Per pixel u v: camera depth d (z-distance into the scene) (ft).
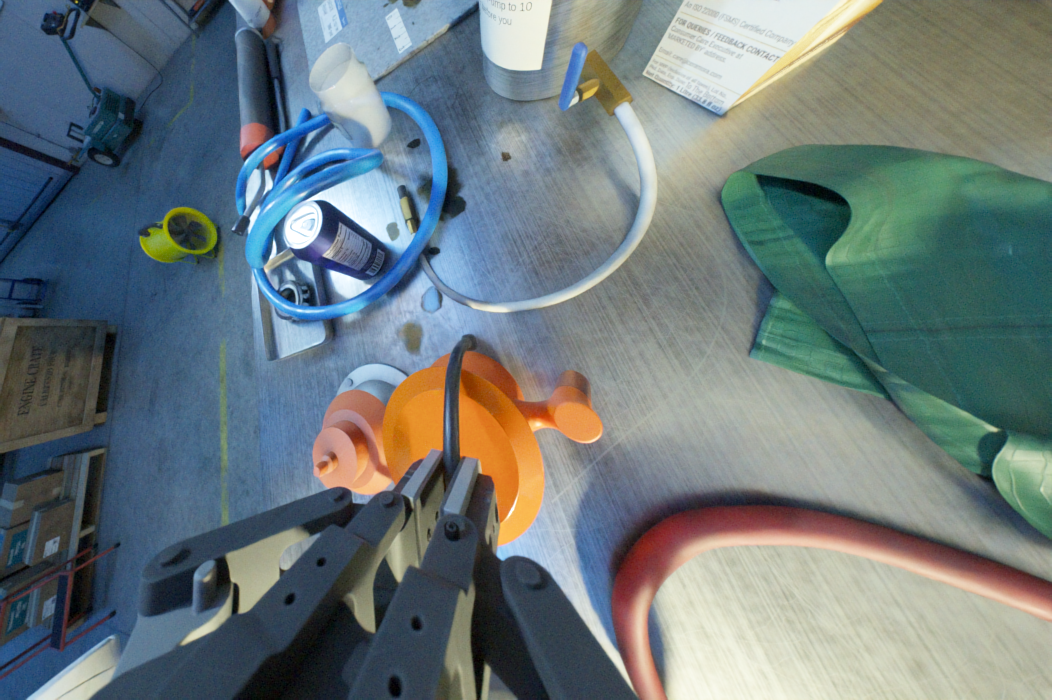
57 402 7.238
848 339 0.472
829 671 0.435
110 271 10.287
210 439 5.585
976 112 0.476
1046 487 0.358
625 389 0.619
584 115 0.781
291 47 1.651
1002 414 0.404
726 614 0.492
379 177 1.101
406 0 1.207
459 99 0.995
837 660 0.434
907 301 0.463
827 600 0.448
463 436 0.417
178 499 5.675
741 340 0.551
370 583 0.206
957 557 0.385
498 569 0.208
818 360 0.497
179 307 7.284
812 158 0.515
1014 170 0.448
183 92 10.518
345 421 0.691
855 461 0.462
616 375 0.631
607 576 0.572
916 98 0.510
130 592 5.796
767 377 0.526
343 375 0.988
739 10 0.508
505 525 0.376
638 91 0.729
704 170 0.632
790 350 0.514
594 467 0.617
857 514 0.451
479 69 0.978
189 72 10.659
